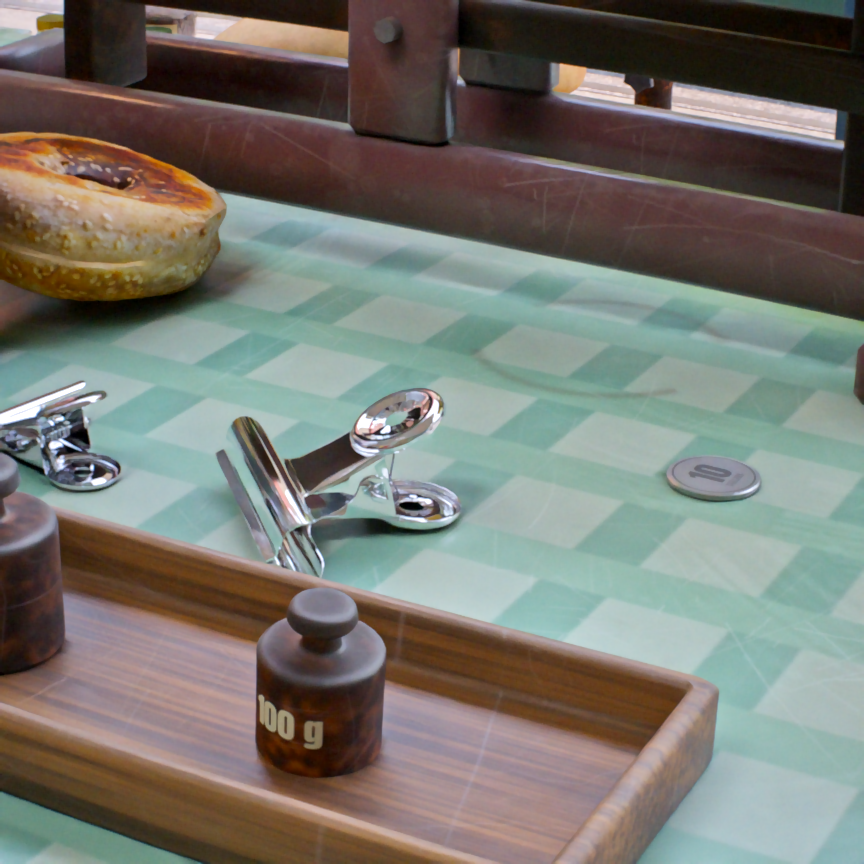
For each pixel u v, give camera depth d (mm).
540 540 533
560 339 658
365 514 529
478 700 451
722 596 507
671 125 712
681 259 643
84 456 569
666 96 2899
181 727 438
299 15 700
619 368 638
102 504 547
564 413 606
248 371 630
